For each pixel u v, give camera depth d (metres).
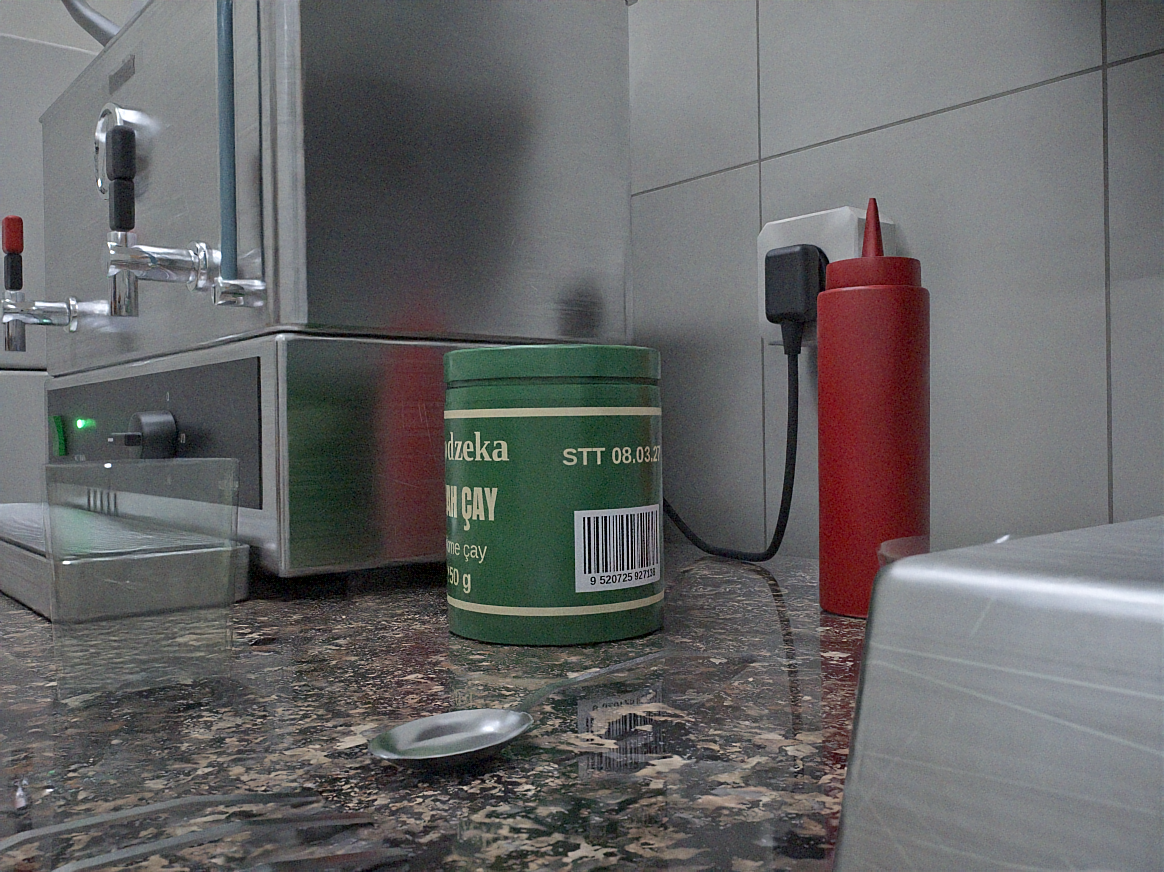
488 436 0.455
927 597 0.150
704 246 0.807
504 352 0.451
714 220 0.798
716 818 0.251
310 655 0.440
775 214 0.751
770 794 0.266
